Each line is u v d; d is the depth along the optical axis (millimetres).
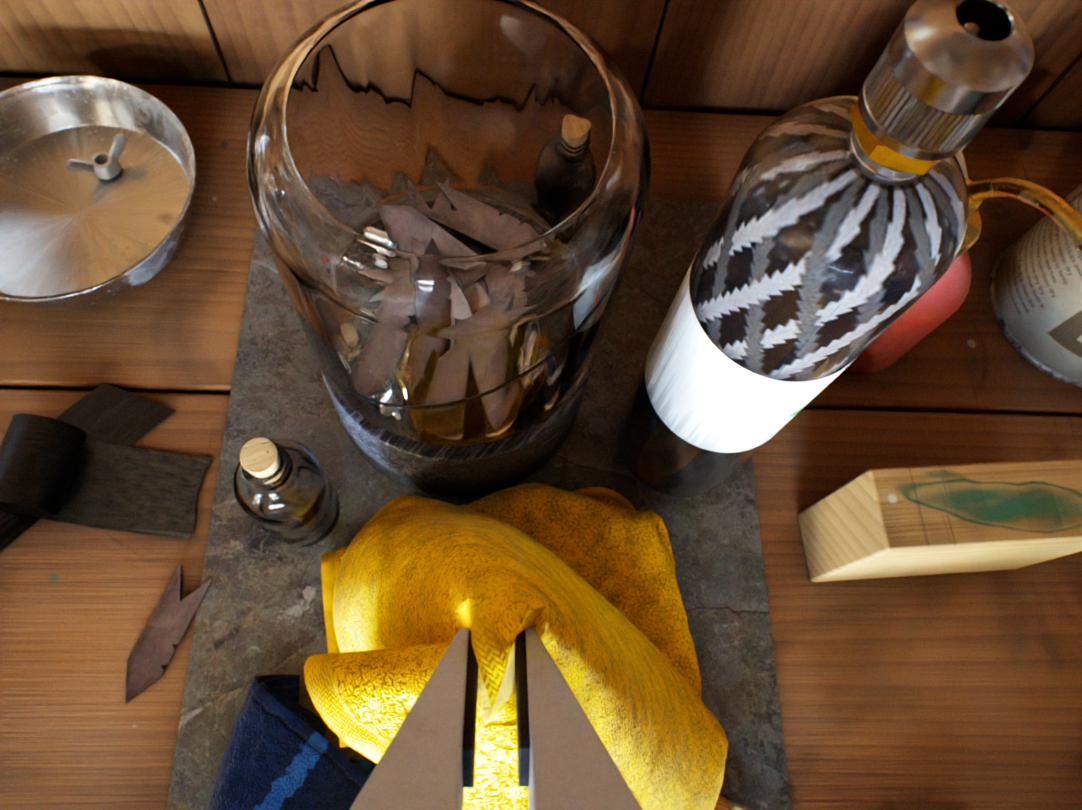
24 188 477
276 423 443
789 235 221
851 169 214
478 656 160
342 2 477
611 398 465
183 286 474
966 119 184
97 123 498
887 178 211
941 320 427
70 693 386
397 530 308
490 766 172
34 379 445
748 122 555
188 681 390
